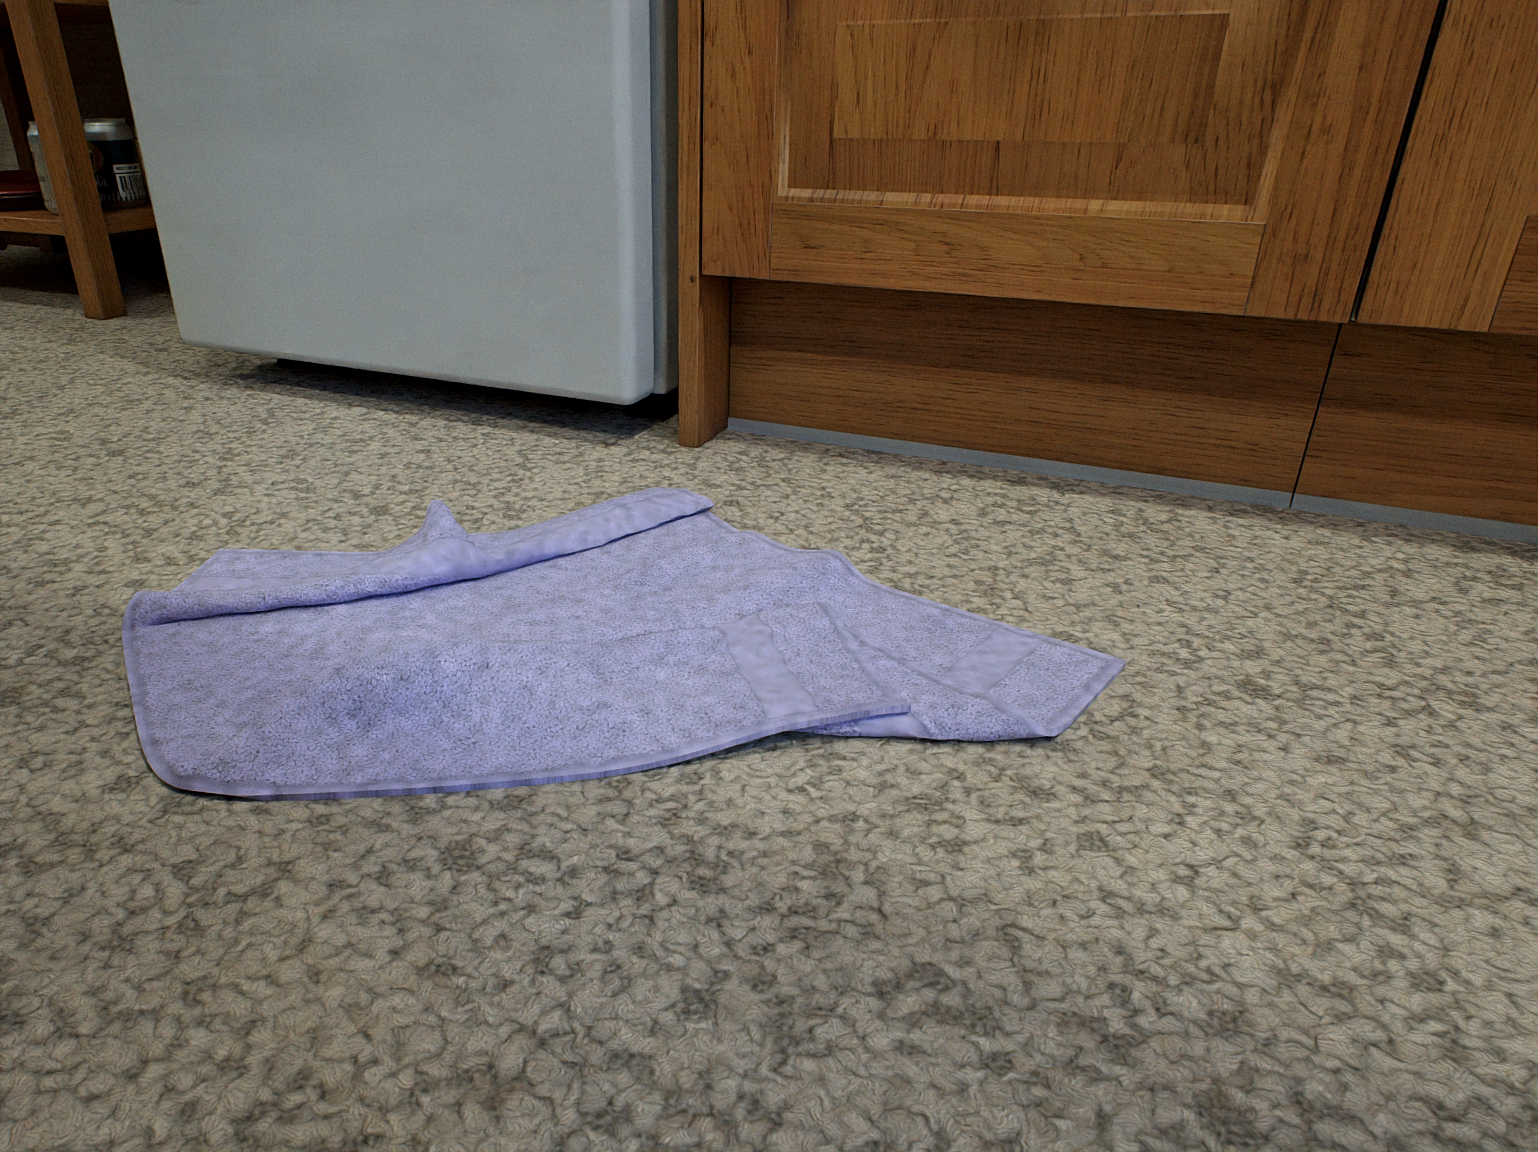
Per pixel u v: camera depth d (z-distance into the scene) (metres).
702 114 0.818
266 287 1.045
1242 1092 0.341
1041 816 0.468
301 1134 0.330
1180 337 0.783
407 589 0.662
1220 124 0.669
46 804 0.482
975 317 0.844
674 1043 0.360
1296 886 0.427
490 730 0.519
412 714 0.524
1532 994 0.376
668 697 0.537
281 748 0.501
